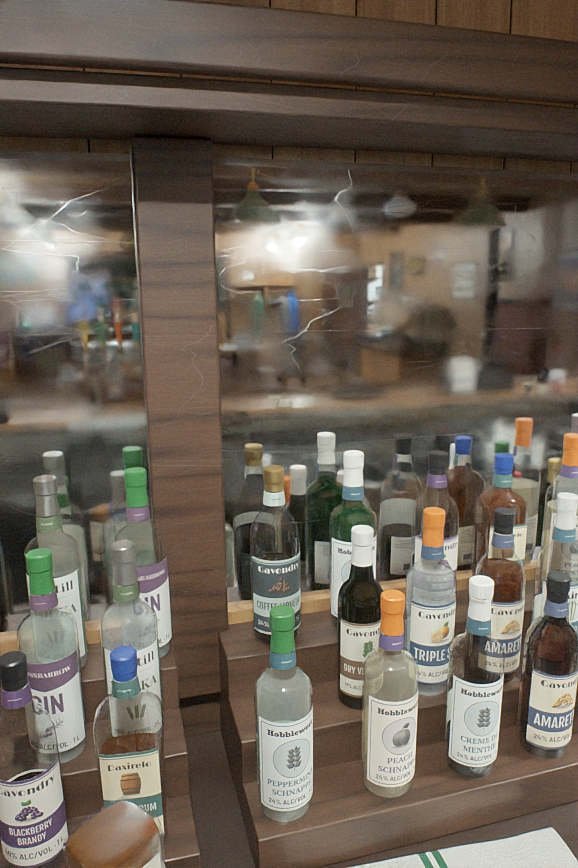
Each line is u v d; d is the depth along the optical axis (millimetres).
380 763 932
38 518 967
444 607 1027
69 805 914
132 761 820
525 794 997
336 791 967
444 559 1141
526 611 1199
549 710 996
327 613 1198
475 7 1074
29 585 883
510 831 977
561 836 965
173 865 852
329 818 917
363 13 1029
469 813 974
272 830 897
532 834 964
